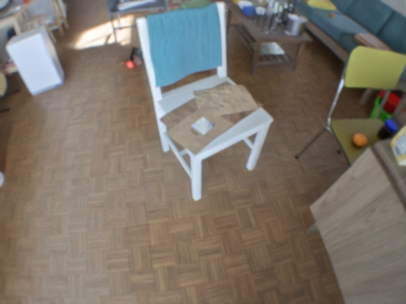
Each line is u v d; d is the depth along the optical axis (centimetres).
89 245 108.4
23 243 104.6
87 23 279.8
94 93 180.6
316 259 106.1
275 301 94.5
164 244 111.3
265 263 106.0
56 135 152.8
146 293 96.3
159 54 92.1
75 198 124.1
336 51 198.6
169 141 125.8
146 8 211.5
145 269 103.2
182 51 97.3
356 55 78.8
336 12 228.2
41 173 133.1
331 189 78.8
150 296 95.5
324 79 200.8
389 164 53.4
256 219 120.2
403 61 81.3
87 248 107.3
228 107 105.6
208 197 127.7
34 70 165.5
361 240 63.3
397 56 79.4
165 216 120.4
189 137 94.4
